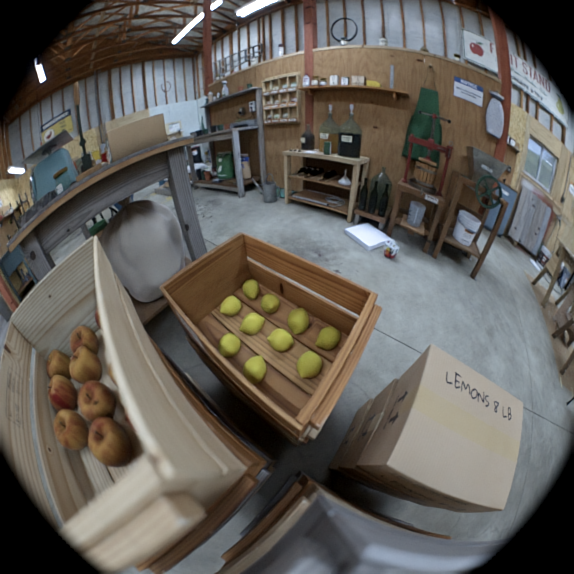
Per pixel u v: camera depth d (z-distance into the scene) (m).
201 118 5.229
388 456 0.205
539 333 0.660
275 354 0.484
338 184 1.740
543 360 0.488
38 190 0.259
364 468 0.280
